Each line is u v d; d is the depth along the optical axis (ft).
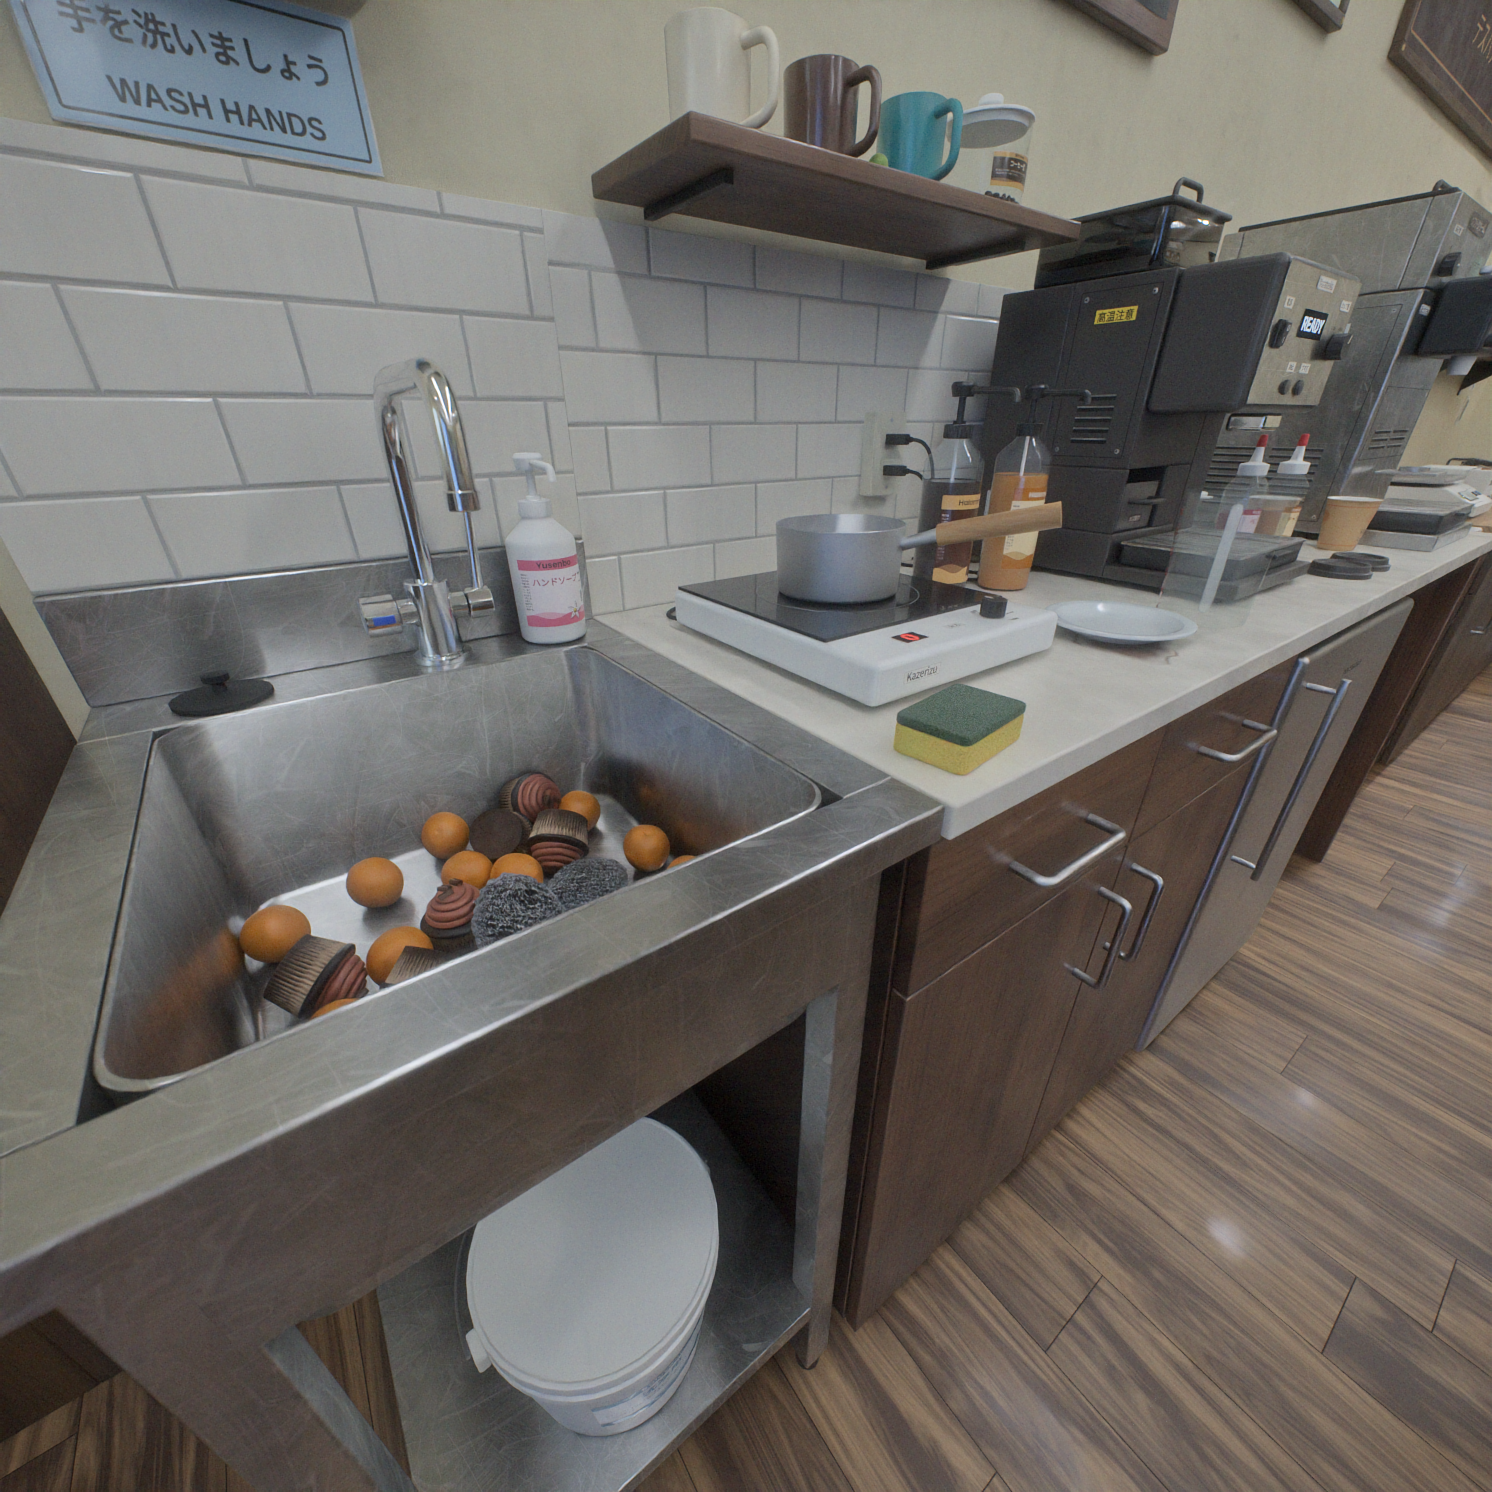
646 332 2.489
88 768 1.603
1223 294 2.599
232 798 1.969
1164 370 2.830
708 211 2.358
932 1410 2.734
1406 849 6.252
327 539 2.144
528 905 1.887
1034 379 3.282
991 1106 2.667
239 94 1.688
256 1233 0.860
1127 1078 4.102
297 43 1.713
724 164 1.922
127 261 1.670
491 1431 2.209
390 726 2.161
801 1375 2.836
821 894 1.276
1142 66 3.517
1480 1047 4.292
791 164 1.943
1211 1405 2.744
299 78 1.738
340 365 1.996
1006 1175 3.308
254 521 2.016
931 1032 1.974
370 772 2.180
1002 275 3.495
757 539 3.161
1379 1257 3.224
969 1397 2.770
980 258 2.924
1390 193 5.852
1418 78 5.248
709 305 2.592
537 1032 0.969
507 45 1.971
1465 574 4.804
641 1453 2.160
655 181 2.057
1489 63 5.929
